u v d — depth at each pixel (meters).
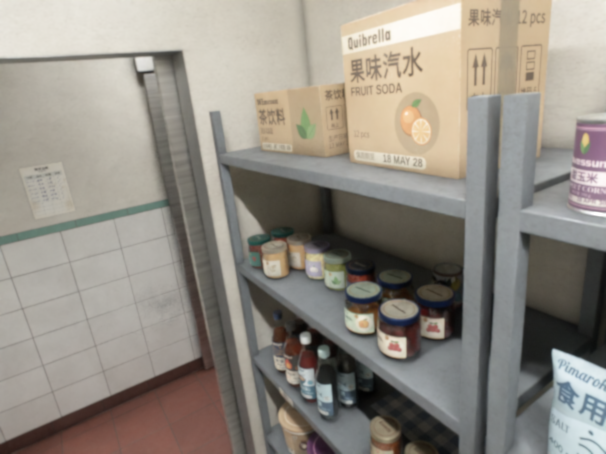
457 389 0.764
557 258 0.924
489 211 0.552
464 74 0.631
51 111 2.224
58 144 2.275
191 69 1.316
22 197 2.236
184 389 2.874
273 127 1.212
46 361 2.479
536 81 0.724
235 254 1.447
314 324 1.062
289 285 1.256
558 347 0.846
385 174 0.777
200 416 2.609
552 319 0.942
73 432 2.593
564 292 0.930
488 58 0.649
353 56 0.836
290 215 1.646
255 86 1.448
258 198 1.551
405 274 1.012
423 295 0.904
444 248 1.204
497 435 0.625
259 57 1.433
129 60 2.378
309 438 1.486
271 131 1.228
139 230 2.617
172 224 2.727
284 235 1.405
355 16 1.267
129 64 2.383
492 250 0.577
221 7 1.325
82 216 2.419
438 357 0.858
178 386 2.911
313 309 1.103
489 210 0.552
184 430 2.510
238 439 1.917
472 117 0.523
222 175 1.357
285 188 1.606
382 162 0.839
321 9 1.395
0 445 2.441
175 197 2.647
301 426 1.545
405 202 0.668
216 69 1.360
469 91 0.645
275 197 1.590
